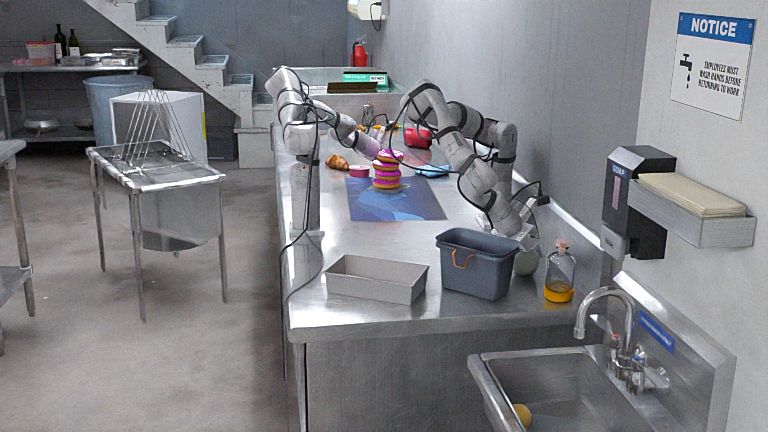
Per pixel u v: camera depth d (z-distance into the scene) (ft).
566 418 5.771
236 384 10.812
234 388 10.708
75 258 15.465
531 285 6.711
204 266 15.100
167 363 11.375
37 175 21.622
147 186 11.847
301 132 7.639
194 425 9.835
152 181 13.658
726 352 4.636
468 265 6.391
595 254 6.279
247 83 22.418
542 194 6.853
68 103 24.033
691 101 4.930
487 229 8.162
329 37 24.851
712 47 4.678
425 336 6.118
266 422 9.911
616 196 5.377
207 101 24.720
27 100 23.808
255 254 15.760
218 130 24.994
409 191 9.529
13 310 13.101
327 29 24.764
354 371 6.106
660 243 5.328
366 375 6.135
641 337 5.478
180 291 13.919
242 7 24.126
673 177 4.952
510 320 6.181
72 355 11.593
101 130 20.860
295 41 24.710
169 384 10.801
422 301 6.365
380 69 17.747
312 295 6.464
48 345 11.895
